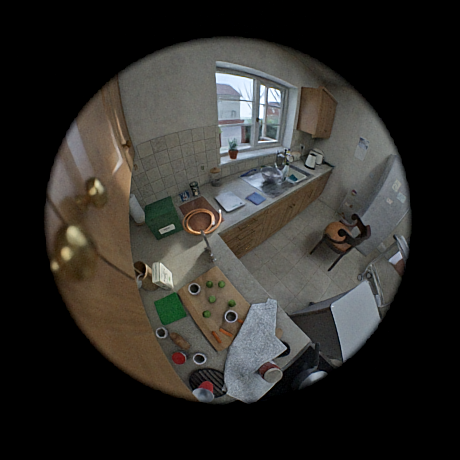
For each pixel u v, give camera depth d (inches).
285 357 12.42
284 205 52.30
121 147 11.72
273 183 48.80
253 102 42.06
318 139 73.23
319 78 35.11
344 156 62.00
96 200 2.77
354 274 49.73
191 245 29.87
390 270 41.04
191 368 11.64
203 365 12.30
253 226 46.18
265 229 55.36
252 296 21.49
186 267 25.93
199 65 18.24
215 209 38.47
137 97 17.25
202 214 37.11
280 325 17.03
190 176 43.24
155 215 26.70
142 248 29.02
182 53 12.98
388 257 46.55
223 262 26.75
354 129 44.22
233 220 35.16
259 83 34.72
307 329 25.20
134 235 32.01
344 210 80.16
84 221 2.75
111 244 4.28
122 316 2.52
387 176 28.98
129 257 5.60
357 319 13.77
